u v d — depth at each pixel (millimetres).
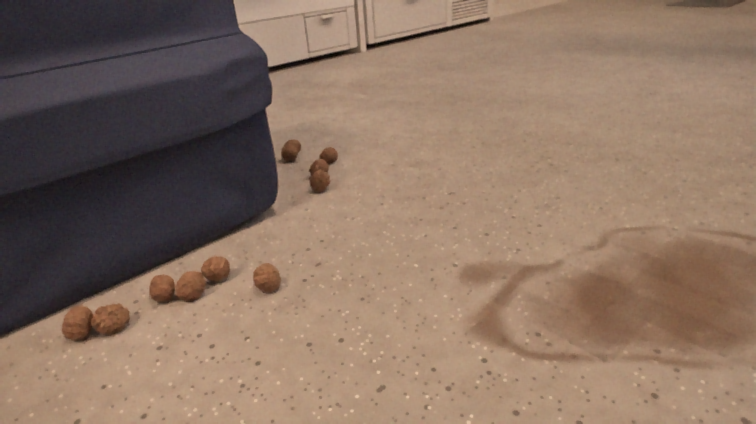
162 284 404
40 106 340
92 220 403
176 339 375
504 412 297
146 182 425
